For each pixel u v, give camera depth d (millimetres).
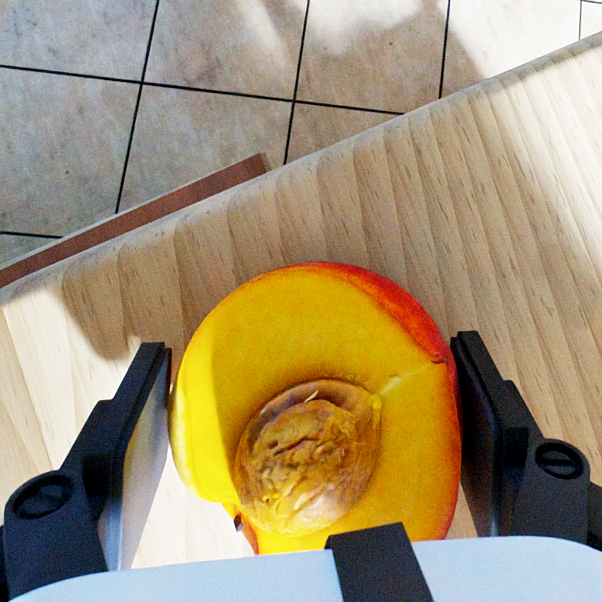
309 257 169
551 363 174
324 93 1168
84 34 1125
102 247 167
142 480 122
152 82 1128
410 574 79
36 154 1077
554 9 1267
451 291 173
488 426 122
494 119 184
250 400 136
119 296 161
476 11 1241
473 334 152
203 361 138
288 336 137
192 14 1160
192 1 1164
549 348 174
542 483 107
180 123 1121
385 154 178
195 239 166
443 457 130
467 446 136
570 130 187
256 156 992
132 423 116
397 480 129
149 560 151
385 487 129
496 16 1246
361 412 128
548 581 80
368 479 129
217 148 1122
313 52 1179
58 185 1073
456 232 176
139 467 119
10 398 145
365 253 172
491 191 180
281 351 137
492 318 174
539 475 109
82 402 155
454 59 1217
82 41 1122
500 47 1235
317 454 123
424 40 1215
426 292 172
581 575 82
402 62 1200
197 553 153
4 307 157
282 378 136
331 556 83
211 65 1148
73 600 76
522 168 183
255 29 1171
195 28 1156
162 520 153
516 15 1252
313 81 1169
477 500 127
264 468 124
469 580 80
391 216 175
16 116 1083
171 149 1110
